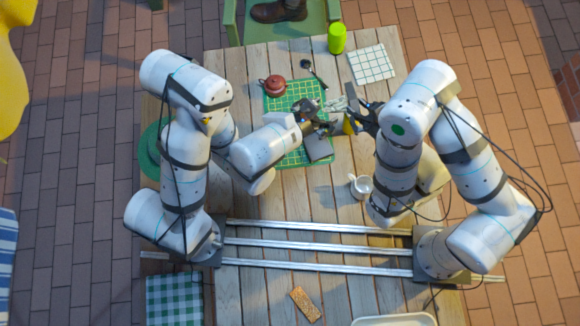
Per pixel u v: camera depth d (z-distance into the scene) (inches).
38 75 102.95
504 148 87.55
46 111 99.38
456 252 39.16
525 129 88.53
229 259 55.02
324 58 64.61
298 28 81.68
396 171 37.42
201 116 31.39
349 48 64.84
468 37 96.81
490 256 36.79
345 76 63.32
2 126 44.58
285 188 58.39
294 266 54.07
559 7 97.55
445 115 32.34
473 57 95.02
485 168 34.91
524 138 87.91
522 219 37.50
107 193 91.34
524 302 77.63
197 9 105.51
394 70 63.00
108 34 105.24
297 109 48.63
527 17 97.33
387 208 41.77
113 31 105.42
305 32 81.25
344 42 61.55
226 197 58.64
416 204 44.55
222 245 55.45
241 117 62.47
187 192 36.34
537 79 92.03
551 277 78.65
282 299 53.64
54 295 85.02
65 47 105.04
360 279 53.68
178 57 33.12
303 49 65.43
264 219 57.20
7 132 45.57
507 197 36.62
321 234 55.93
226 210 58.03
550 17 96.86
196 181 36.07
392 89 62.00
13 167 95.25
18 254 88.44
